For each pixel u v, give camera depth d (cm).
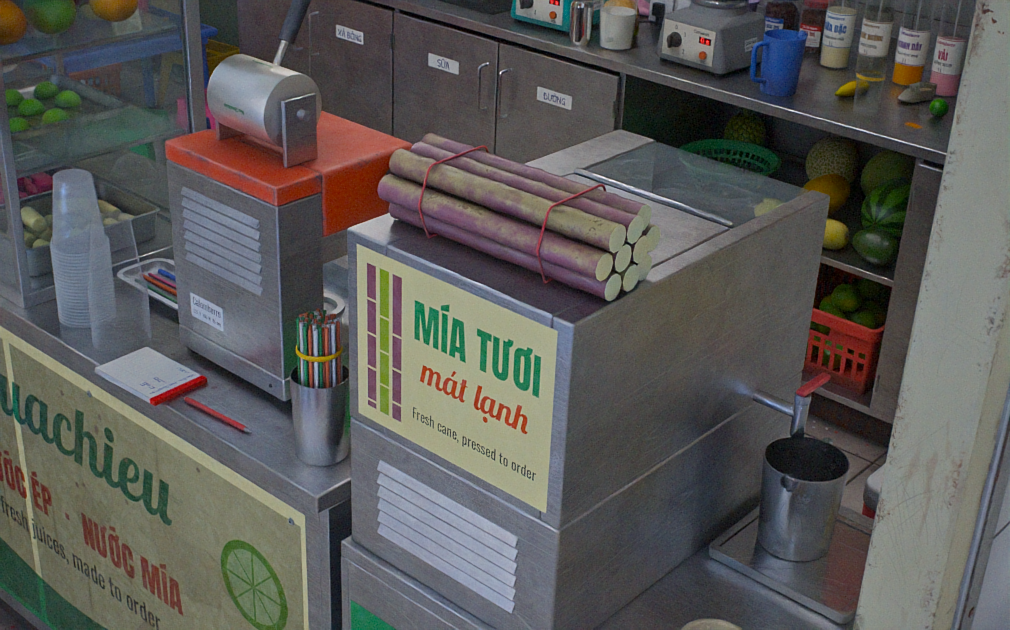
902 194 363.8
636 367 161.7
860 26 396.1
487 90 418.2
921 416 114.7
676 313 164.6
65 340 225.8
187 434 211.3
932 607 120.4
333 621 201.4
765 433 195.4
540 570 165.3
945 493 115.6
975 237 106.4
